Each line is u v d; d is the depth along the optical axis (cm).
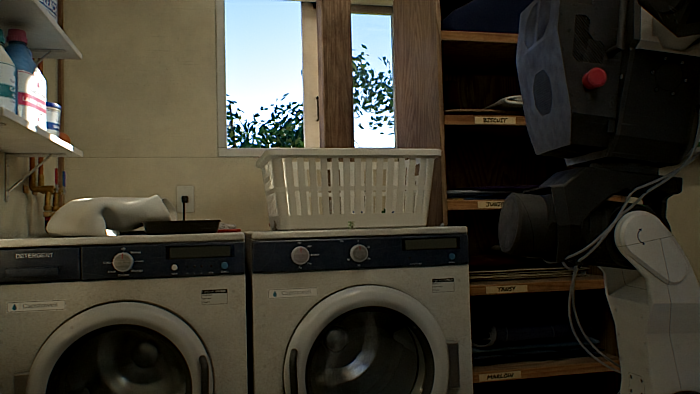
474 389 239.7
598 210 103.7
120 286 167.5
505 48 241.9
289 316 177.1
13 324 161.2
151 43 253.8
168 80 254.5
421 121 240.8
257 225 259.5
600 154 103.2
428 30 230.9
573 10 99.5
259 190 260.4
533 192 112.6
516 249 103.4
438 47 222.4
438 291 187.3
